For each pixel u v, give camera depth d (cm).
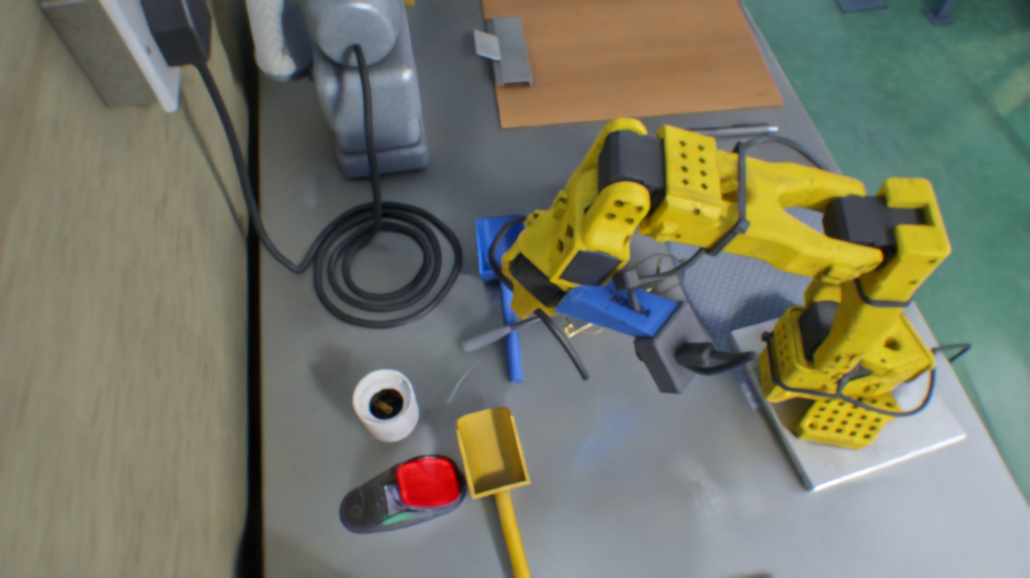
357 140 63.5
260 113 73.1
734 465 54.3
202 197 56.4
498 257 63.1
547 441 55.0
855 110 197.6
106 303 37.3
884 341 51.7
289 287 62.0
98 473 33.6
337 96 58.5
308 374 57.6
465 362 58.5
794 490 53.3
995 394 152.4
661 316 34.6
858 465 53.2
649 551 50.8
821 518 52.2
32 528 27.9
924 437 54.4
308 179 68.5
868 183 183.4
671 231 32.7
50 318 31.7
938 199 181.1
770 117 74.1
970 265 170.3
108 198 39.5
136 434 38.2
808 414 53.5
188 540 42.7
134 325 40.2
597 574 49.9
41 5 35.1
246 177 54.1
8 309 28.7
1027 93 202.8
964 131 194.1
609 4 83.0
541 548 50.8
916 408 51.2
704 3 83.4
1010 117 197.5
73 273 34.3
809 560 50.7
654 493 53.0
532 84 75.1
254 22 60.3
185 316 48.4
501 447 53.6
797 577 50.0
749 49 79.2
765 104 74.6
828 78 204.3
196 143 57.0
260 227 59.6
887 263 35.7
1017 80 205.7
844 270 34.0
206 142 59.8
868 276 37.5
